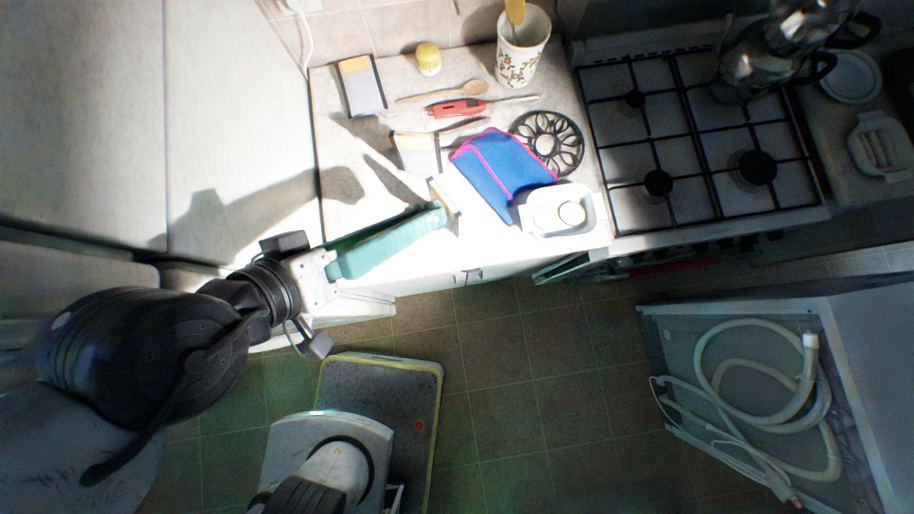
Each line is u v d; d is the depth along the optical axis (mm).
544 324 1615
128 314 186
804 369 806
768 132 859
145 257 352
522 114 813
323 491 707
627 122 864
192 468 1510
